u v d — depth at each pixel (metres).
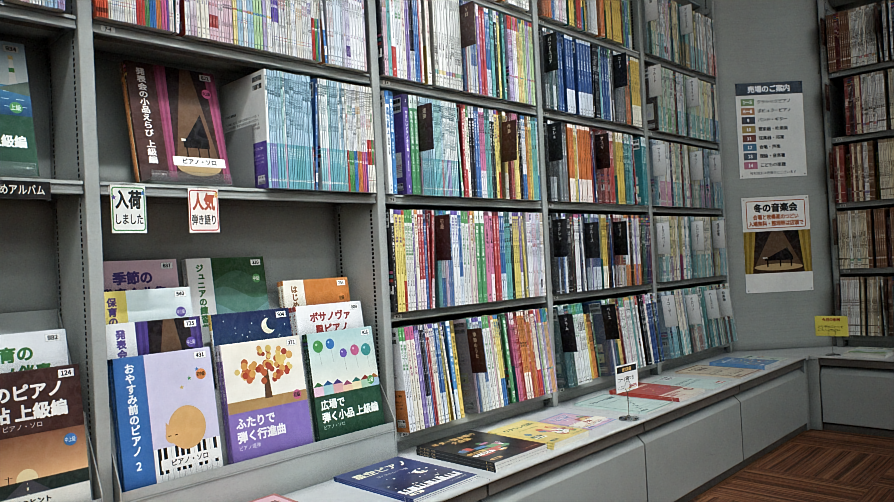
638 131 3.181
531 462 1.929
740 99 3.820
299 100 1.860
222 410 1.711
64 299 1.594
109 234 1.722
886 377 3.317
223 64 1.842
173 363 1.630
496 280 2.398
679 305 3.317
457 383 2.209
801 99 3.824
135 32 1.585
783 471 2.905
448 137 2.260
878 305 3.618
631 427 2.321
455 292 2.249
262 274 1.982
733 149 3.819
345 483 1.812
